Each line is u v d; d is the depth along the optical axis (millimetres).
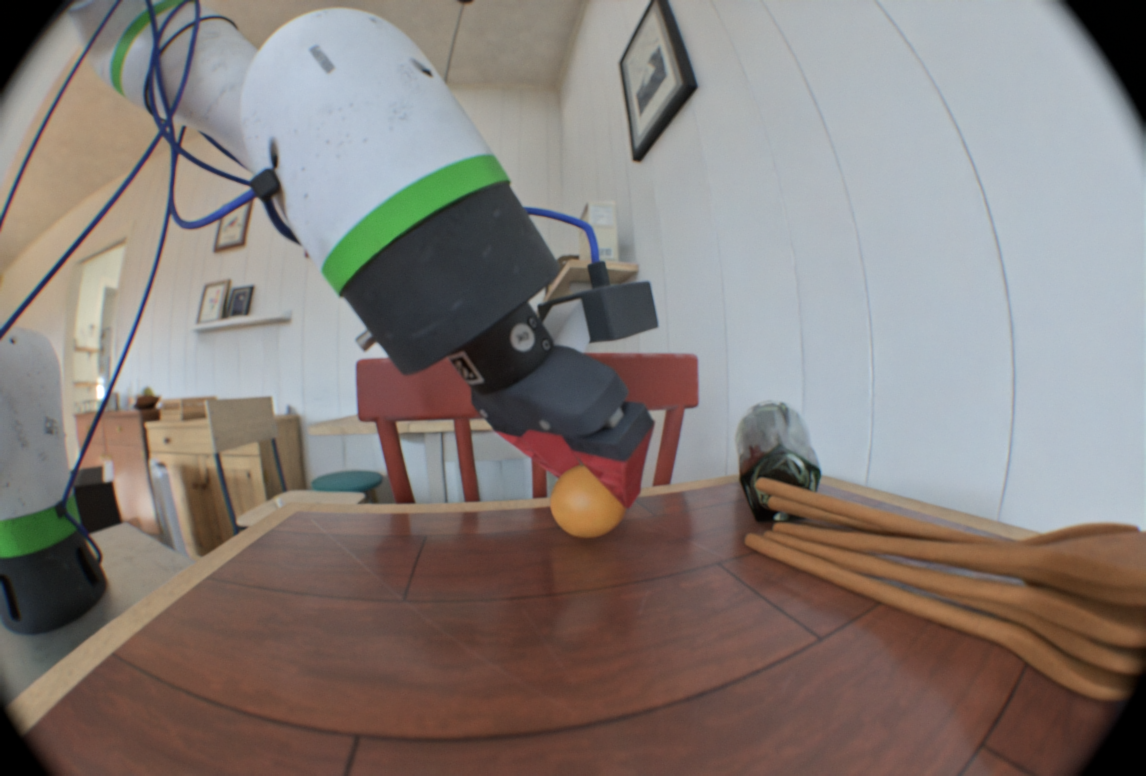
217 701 55
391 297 129
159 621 75
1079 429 67
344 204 107
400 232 115
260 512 845
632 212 847
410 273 124
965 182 134
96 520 437
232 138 153
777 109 324
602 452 171
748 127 389
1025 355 116
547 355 182
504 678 105
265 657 88
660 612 144
